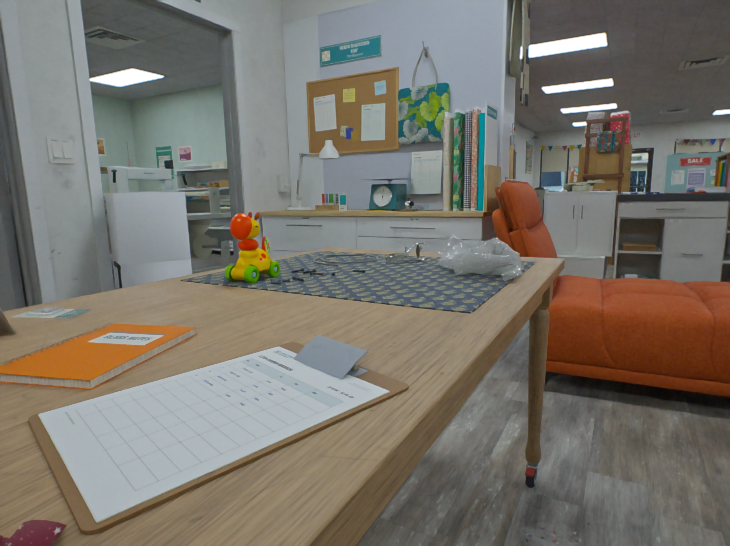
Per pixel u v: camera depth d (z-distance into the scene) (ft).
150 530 0.978
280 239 10.770
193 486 1.112
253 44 10.473
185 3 8.798
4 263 7.011
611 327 6.706
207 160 26.538
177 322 2.603
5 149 6.662
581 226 14.315
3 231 6.864
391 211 9.425
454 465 5.427
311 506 1.043
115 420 1.436
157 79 23.897
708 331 6.210
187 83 24.863
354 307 2.863
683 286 7.873
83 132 7.326
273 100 11.175
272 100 11.144
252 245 3.706
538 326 4.682
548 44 19.392
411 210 9.121
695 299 7.022
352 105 10.623
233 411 1.479
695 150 43.122
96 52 19.294
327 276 3.888
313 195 11.603
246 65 10.328
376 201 9.814
